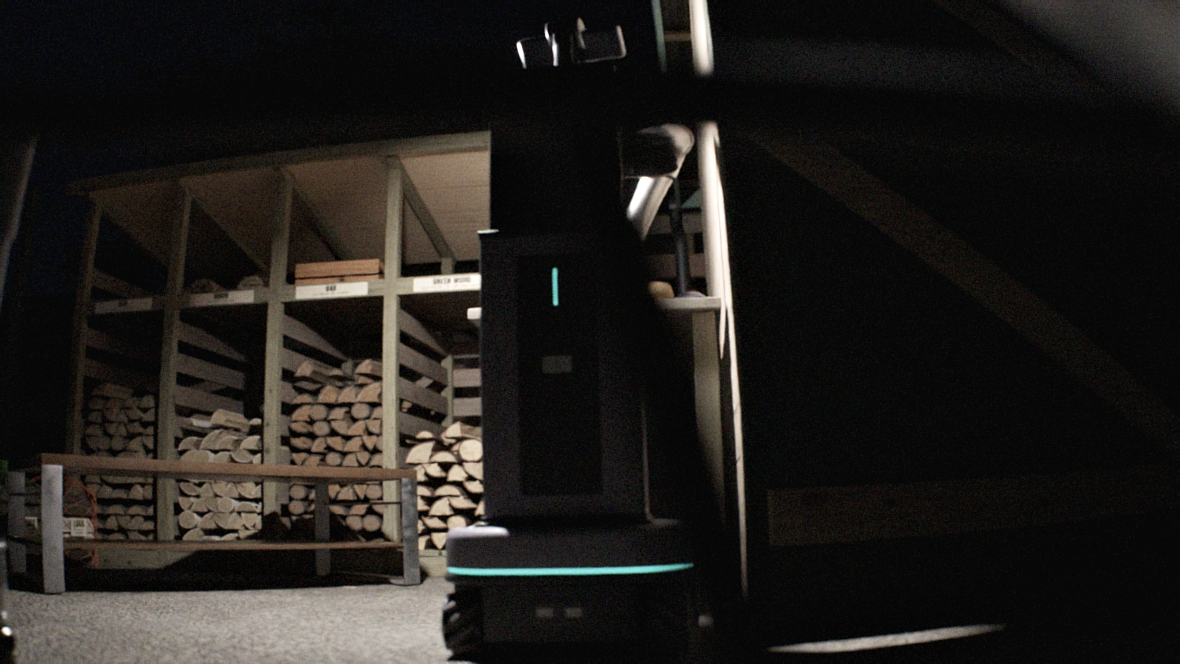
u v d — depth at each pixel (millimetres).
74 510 3279
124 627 1651
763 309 1470
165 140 261
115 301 3791
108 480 3683
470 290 3620
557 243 1602
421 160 3791
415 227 4337
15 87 270
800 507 1393
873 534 1398
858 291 1498
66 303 7153
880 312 1495
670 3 3153
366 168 3838
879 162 1558
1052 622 1423
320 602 2356
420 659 1426
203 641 1540
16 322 5121
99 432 3761
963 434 1469
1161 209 1634
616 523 1480
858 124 208
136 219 4171
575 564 1428
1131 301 1573
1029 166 1604
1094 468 1489
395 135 244
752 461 1414
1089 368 1514
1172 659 950
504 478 1528
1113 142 193
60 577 2188
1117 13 150
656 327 222
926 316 1505
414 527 2995
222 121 249
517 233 1613
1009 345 1515
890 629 1383
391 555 3427
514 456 1534
